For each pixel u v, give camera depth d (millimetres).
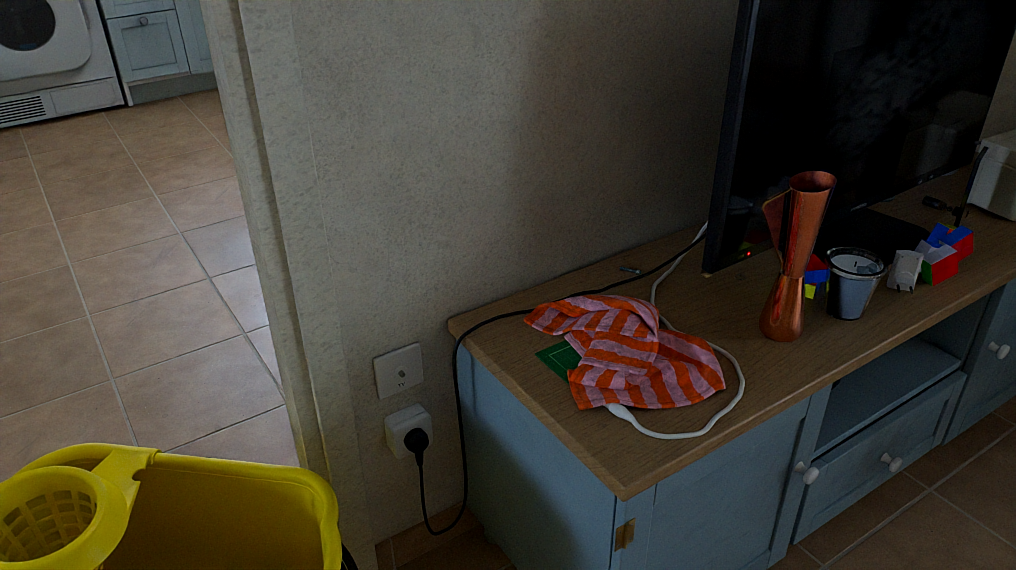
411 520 1442
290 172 987
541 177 1242
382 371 1227
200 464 1121
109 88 3487
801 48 1101
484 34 1068
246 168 966
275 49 908
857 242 1406
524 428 1159
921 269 1309
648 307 1188
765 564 1335
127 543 1231
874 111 1276
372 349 1207
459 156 1136
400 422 1274
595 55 1192
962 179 1641
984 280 1317
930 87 1341
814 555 1478
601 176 1316
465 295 1265
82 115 3496
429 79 1052
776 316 1165
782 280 1145
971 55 1369
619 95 1257
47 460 1124
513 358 1161
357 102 1008
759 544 1296
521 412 1150
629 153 1329
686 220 1498
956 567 1451
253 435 1772
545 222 1292
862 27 1158
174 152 3131
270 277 1052
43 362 2007
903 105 1317
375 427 1285
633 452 997
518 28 1094
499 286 1299
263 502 1137
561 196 1285
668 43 1265
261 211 1002
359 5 952
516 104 1151
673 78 1307
